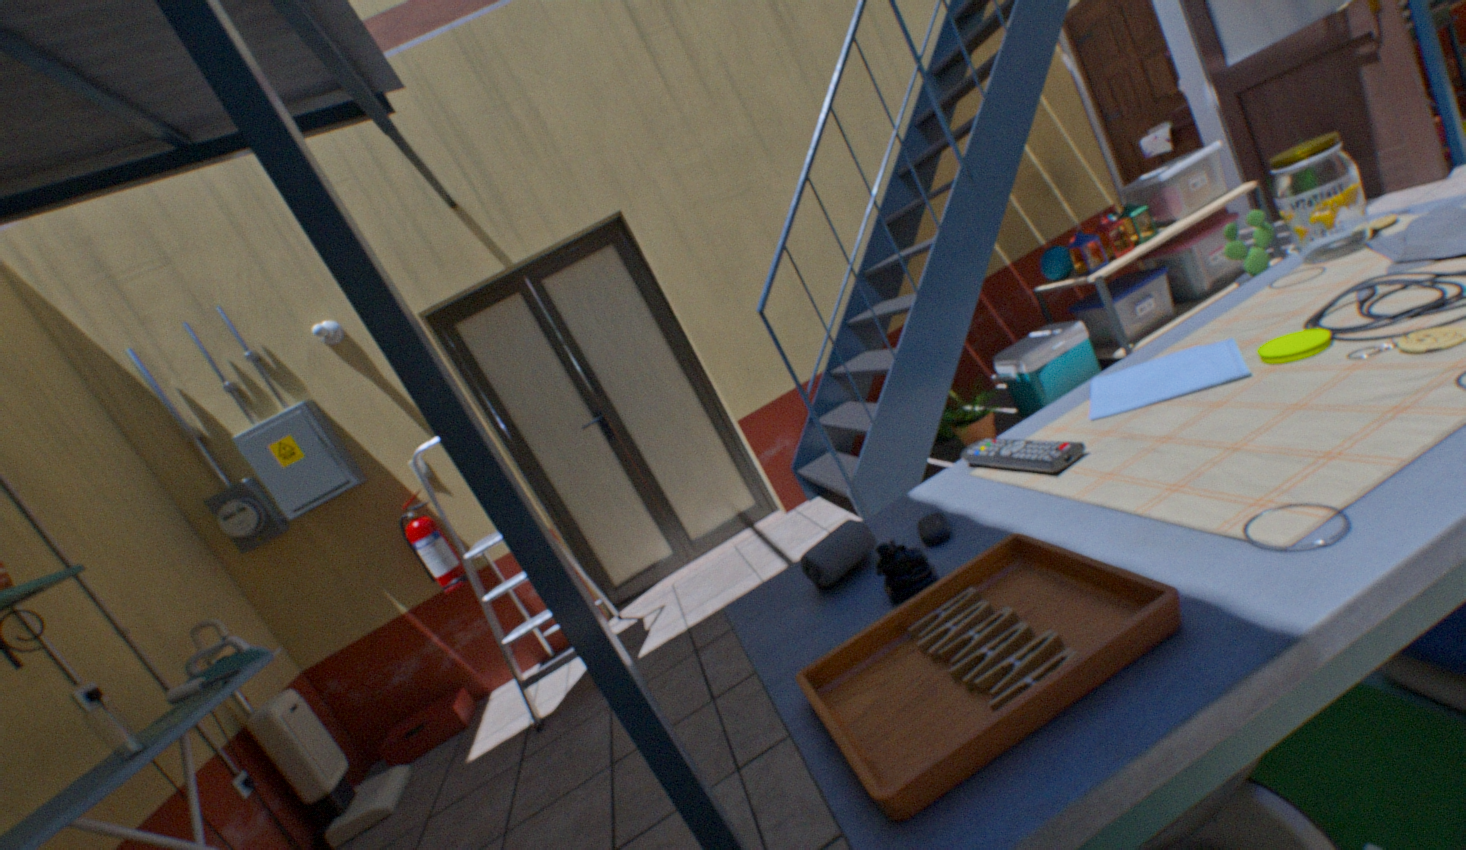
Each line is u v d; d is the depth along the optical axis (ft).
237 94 2.349
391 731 10.240
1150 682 1.343
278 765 8.361
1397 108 10.436
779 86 10.913
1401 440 1.619
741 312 11.141
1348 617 1.286
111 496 8.589
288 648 10.142
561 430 11.175
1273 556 1.488
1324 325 2.370
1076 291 12.462
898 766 1.452
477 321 10.727
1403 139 10.602
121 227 9.169
